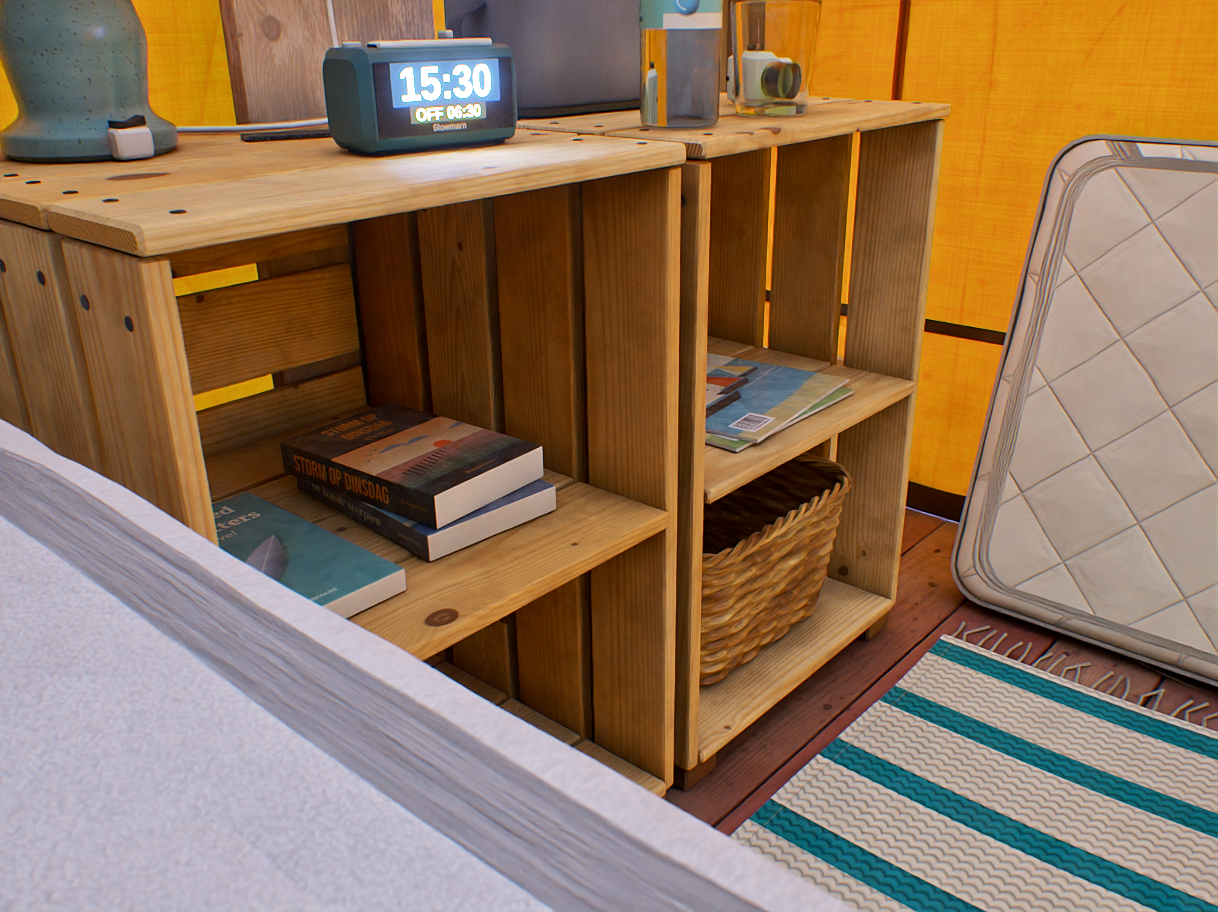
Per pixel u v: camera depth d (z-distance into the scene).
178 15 0.962
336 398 1.071
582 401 0.906
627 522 0.841
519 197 0.866
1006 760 1.045
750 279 1.255
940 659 1.209
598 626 0.963
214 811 0.203
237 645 0.255
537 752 0.221
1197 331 1.139
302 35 0.960
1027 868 0.915
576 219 0.845
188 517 0.542
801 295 1.215
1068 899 0.883
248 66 0.929
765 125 0.866
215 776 0.212
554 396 0.910
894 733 1.086
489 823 0.198
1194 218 1.140
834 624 1.207
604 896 0.181
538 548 0.803
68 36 0.671
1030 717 1.109
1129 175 1.180
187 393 0.524
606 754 0.999
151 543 0.306
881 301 1.151
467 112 0.728
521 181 0.649
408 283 0.997
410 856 0.191
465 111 0.727
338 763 0.215
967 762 1.043
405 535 0.795
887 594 1.261
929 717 1.110
